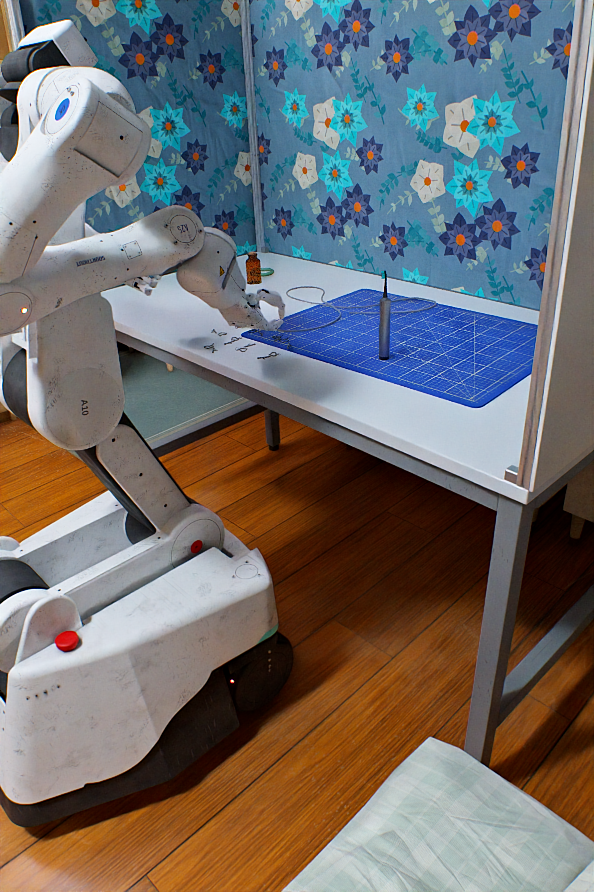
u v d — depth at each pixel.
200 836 1.218
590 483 1.762
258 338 1.442
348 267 1.933
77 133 0.757
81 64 0.927
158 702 1.210
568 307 0.773
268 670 1.428
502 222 1.523
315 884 0.601
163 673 1.205
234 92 1.918
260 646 1.343
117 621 1.201
